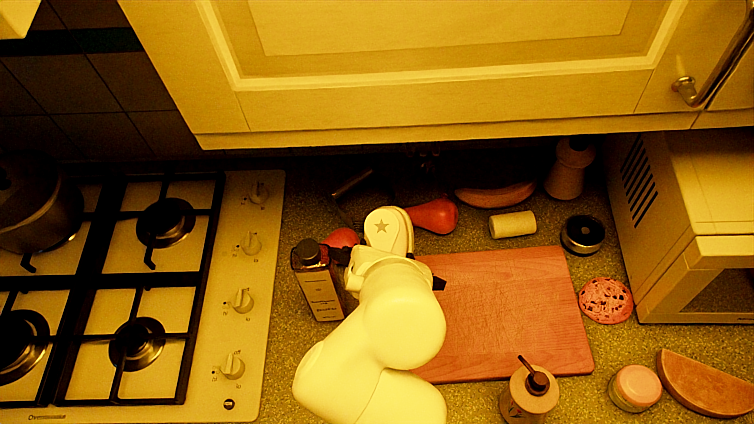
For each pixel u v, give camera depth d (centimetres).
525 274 102.4
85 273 111.2
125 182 122.0
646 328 97.9
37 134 120.6
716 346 95.5
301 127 66.9
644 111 63.5
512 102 62.6
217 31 55.7
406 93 61.6
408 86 60.7
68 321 105.7
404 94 61.8
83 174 126.3
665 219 85.5
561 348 95.2
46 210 105.0
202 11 53.3
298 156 123.6
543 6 52.0
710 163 81.9
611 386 91.5
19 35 40.5
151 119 115.5
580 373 93.4
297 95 62.3
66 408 99.7
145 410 98.1
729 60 51.1
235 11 53.6
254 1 52.1
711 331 96.8
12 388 102.4
